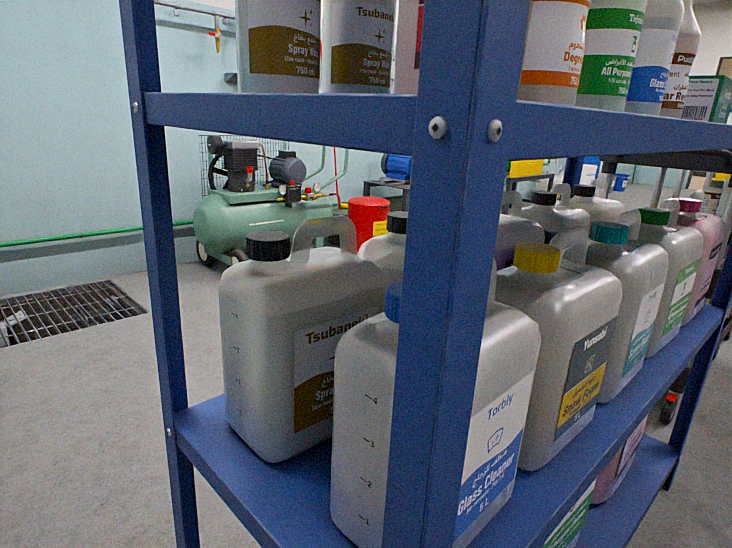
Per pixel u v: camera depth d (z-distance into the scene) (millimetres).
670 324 890
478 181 231
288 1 436
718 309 1142
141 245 2757
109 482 1230
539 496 541
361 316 585
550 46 408
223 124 385
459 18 211
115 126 2499
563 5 401
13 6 2091
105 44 2370
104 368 1755
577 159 1334
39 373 1702
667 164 1444
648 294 700
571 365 539
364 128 271
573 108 289
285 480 545
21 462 1282
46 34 2197
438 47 221
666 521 1196
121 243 2676
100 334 2010
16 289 2382
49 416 1474
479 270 255
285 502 514
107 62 2397
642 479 1166
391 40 550
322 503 516
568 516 851
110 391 1617
